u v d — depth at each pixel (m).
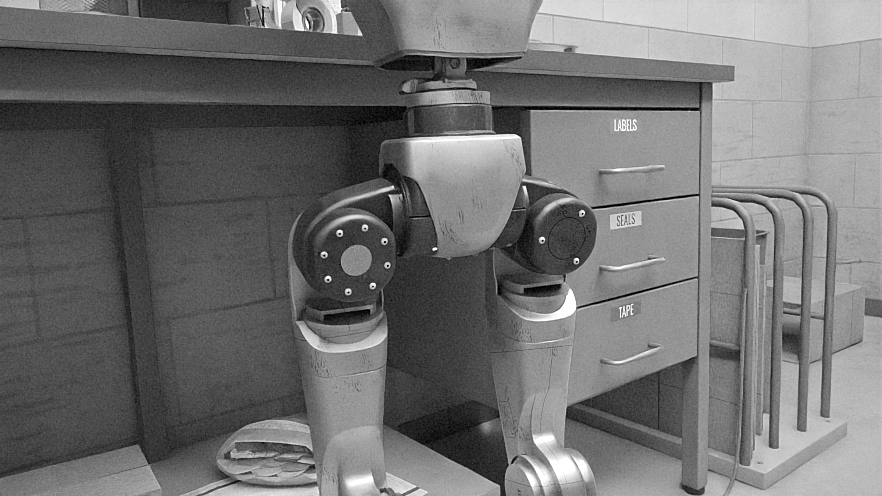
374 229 0.636
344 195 0.657
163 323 1.346
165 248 1.337
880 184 2.762
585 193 1.150
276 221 1.475
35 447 1.227
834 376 2.150
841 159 2.866
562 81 1.100
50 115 1.150
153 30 0.680
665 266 1.312
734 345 1.495
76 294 1.247
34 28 0.618
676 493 1.476
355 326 0.677
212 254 1.395
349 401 0.688
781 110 2.792
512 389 0.795
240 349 1.449
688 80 1.294
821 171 2.935
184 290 1.366
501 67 0.968
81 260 1.247
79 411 1.266
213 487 1.186
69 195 1.226
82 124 1.180
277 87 0.804
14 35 0.609
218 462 1.218
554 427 0.824
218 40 0.720
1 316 1.178
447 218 0.649
